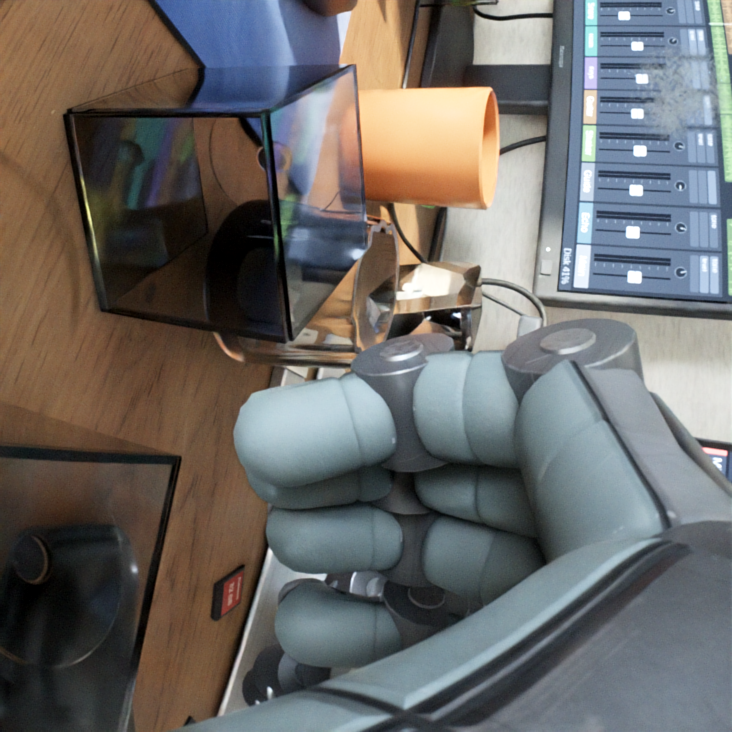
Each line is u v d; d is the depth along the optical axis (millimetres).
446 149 421
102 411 250
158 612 283
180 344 297
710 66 630
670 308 538
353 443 88
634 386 67
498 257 779
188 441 305
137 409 270
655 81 645
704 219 561
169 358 290
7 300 207
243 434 91
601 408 60
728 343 635
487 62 922
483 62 925
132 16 258
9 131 206
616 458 50
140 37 264
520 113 759
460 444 82
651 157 609
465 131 417
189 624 307
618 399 64
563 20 723
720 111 603
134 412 268
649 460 51
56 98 224
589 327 81
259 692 179
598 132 642
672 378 641
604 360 71
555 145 653
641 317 684
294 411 90
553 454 59
